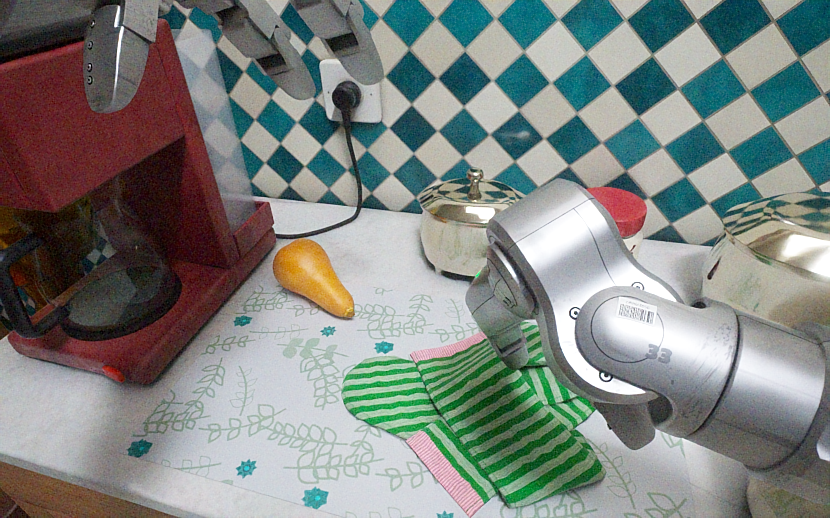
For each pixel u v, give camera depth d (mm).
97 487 423
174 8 673
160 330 512
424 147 691
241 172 809
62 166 370
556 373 221
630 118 591
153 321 522
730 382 178
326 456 424
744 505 374
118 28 193
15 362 532
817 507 295
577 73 579
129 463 427
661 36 533
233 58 693
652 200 642
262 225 647
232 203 670
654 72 556
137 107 429
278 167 782
